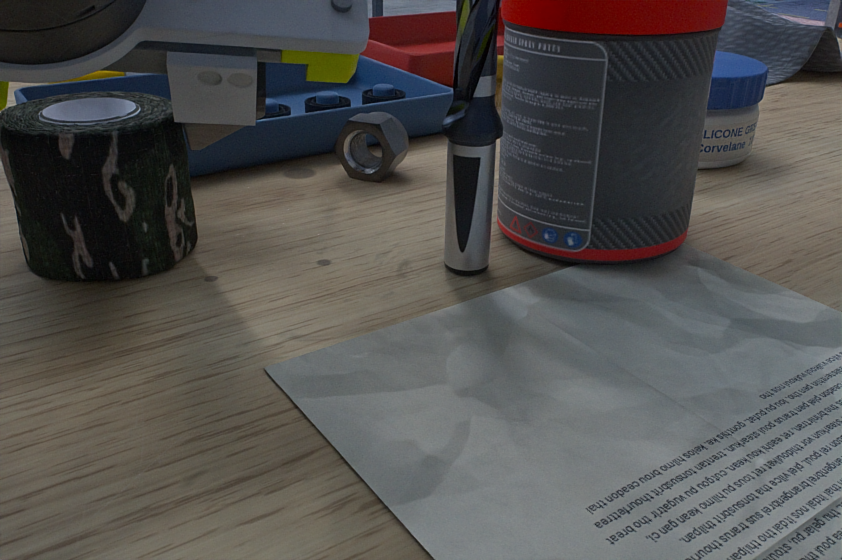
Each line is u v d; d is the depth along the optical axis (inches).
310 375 8.42
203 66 7.92
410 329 9.32
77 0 6.66
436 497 6.80
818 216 12.89
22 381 8.26
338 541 6.37
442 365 8.65
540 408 7.98
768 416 7.94
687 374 8.59
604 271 10.82
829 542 6.43
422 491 6.86
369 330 9.34
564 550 6.29
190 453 7.29
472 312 9.72
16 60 7.04
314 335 9.21
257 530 6.46
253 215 12.41
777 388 8.39
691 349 9.05
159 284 10.27
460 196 10.17
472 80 9.65
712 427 7.76
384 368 8.57
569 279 10.58
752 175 14.64
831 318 9.78
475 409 7.94
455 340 9.12
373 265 10.90
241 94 8.42
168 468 7.10
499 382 8.38
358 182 13.85
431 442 7.46
